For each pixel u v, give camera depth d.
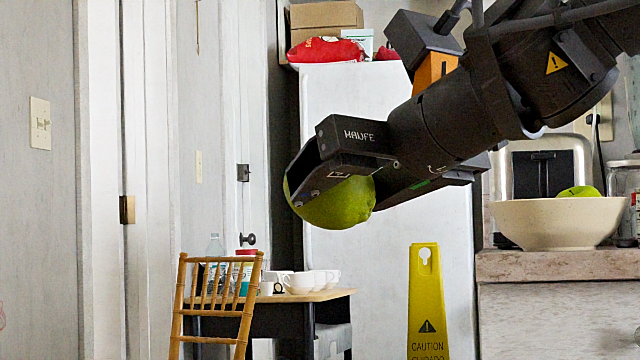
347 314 4.376
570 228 1.655
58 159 2.913
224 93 4.613
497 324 1.665
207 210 4.351
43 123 2.811
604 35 0.746
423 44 0.838
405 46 0.851
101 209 3.850
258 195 5.389
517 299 1.662
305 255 5.214
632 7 0.732
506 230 1.711
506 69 0.764
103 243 3.843
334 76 5.276
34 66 2.784
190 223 4.110
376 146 0.836
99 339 3.833
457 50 0.859
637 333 1.608
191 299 3.689
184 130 4.076
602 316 1.644
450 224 5.171
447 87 0.808
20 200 2.675
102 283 3.838
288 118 6.068
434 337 4.188
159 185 3.864
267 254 5.377
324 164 0.838
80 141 3.026
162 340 3.839
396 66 5.237
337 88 5.272
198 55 4.260
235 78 5.339
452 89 0.803
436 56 0.846
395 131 0.841
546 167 1.965
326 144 0.823
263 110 5.410
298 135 6.102
